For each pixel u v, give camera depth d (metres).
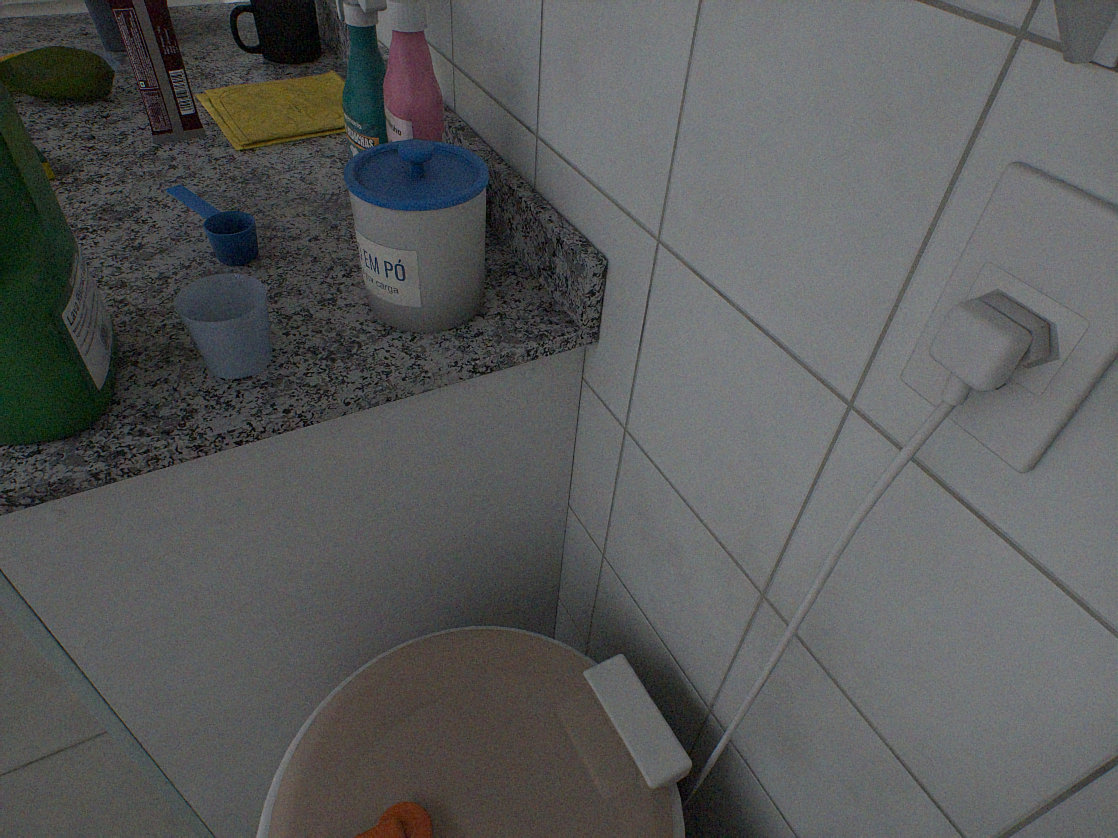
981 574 0.378
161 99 0.842
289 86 1.017
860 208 0.378
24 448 0.516
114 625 0.639
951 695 0.420
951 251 0.340
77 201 0.765
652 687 0.807
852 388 0.419
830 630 0.501
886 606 0.446
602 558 0.827
